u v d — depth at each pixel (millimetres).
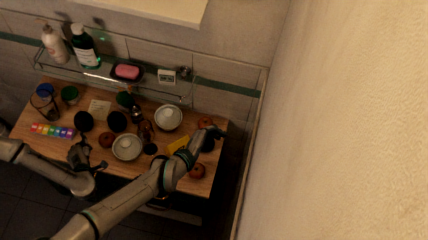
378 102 159
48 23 1349
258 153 828
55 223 2166
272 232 363
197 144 966
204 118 1563
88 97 1656
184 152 940
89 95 1662
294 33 651
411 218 108
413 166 114
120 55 1417
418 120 118
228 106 1549
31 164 1078
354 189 163
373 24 192
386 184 131
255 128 1159
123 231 2165
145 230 2174
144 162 1522
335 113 228
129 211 807
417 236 102
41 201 2222
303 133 322
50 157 1512
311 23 449
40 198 2231
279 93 659
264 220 446
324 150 233
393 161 130
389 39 163
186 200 1636
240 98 1474
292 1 926
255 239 493
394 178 126
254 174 797
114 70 1364
